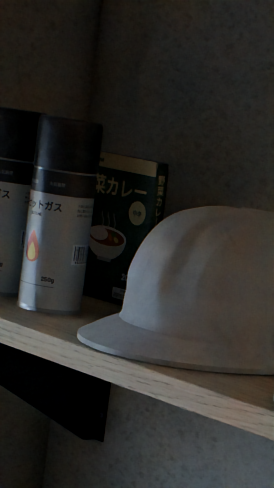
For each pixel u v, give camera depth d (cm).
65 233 143.9
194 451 163.4
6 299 150.3
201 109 159.9
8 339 137.2
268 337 130.6
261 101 153.6
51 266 144.4
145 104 166.2
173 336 129.4
